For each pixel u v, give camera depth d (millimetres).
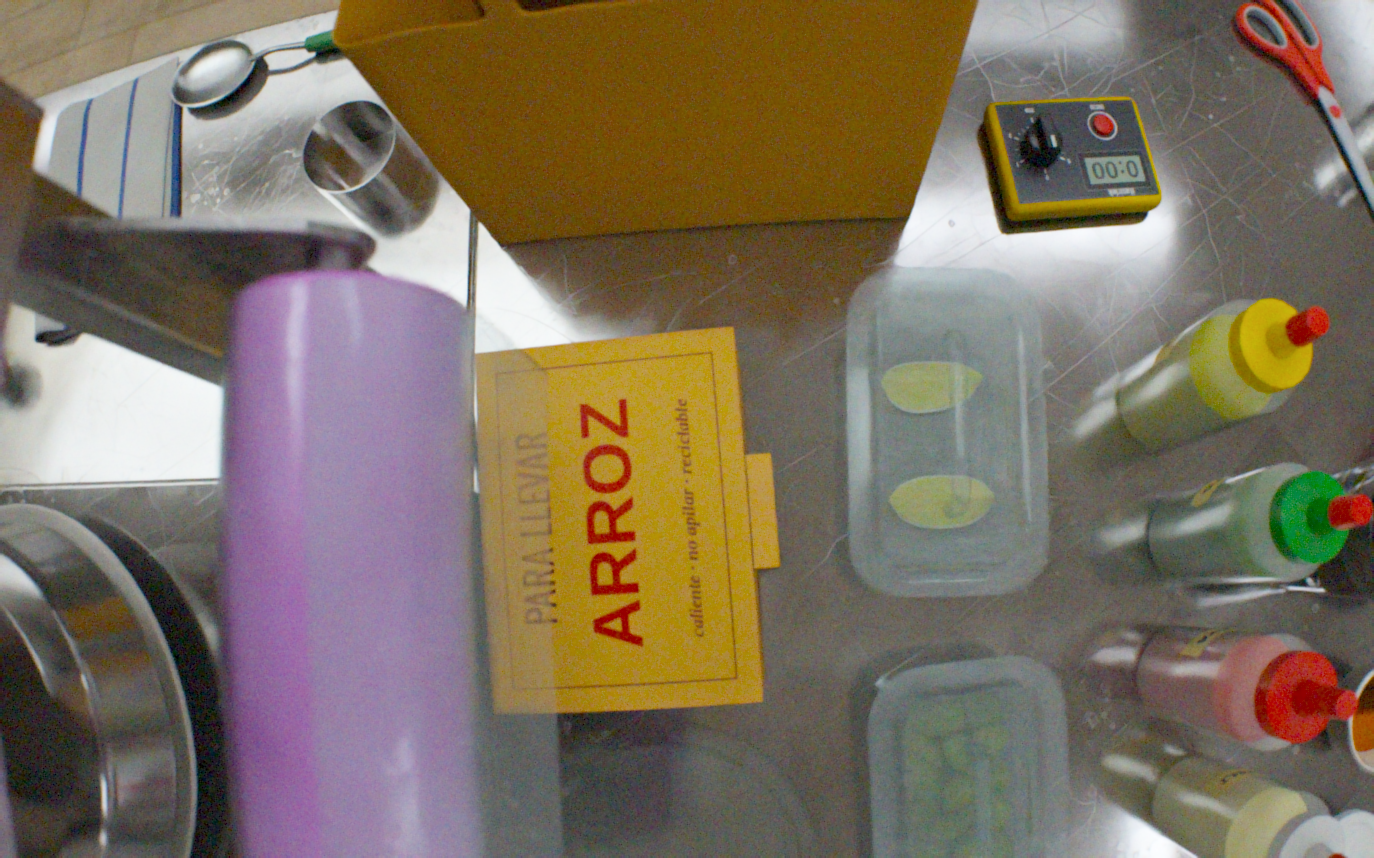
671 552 493
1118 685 514
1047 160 537
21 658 363
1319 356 532
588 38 365
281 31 648
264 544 215
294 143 627
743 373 567
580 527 500
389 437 226
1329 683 351
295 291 225
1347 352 530
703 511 495
